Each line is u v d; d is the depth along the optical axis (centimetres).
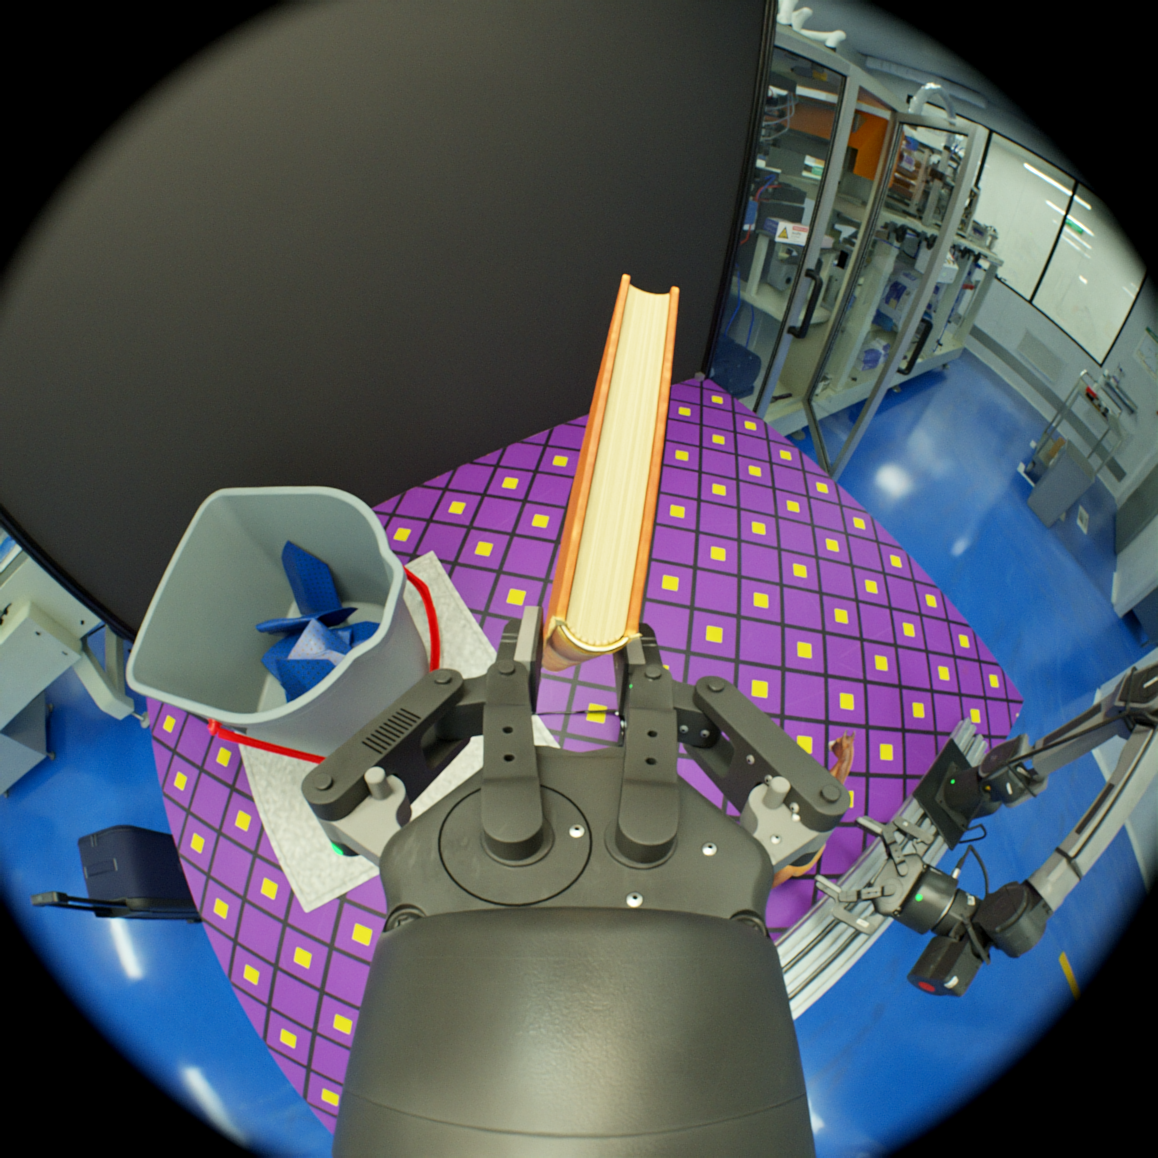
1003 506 198.9
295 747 51.9
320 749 50.0
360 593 68.9
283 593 68.3
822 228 81.8
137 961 70.6
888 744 60.4
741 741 11.2
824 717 63.4
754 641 70.4
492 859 8.0
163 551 58.1
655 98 44.4
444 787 57.3
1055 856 20.8
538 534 80.7
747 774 11.1
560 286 69.3
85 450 37.4
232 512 53.5
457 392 75.5
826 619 72.7
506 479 87.7
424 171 42.0
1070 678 137.6
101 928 72.0
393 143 36.4
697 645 70.0
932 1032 67.3
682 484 88.1
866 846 52.0
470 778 10.0
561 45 32.0
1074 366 225.2
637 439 14.5
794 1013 37.2
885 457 209.8
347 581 66.2
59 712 116.9
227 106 19.7
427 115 35.1
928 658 68.4
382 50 23.9
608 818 9.1
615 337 15.0
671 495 86.4
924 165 93.9
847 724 62.6
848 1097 59.8
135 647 37.8
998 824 107.9
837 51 170.5
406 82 29.6
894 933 93.9
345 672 38.8
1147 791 77.0
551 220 57.9
